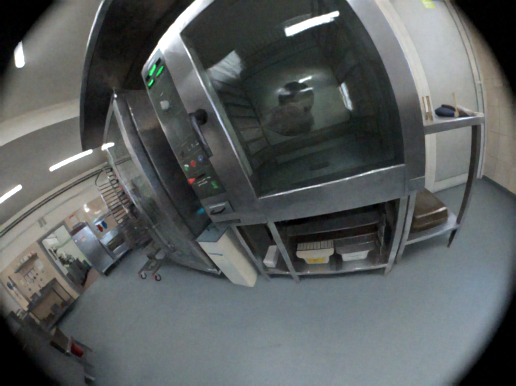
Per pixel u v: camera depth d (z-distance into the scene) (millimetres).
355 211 580
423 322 204
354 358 285
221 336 659
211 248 882
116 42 423
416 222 474
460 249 264
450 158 508
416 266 462
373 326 375
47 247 1136
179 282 1340
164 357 502
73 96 669
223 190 562
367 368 206
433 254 418
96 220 2561
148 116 749
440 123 202
